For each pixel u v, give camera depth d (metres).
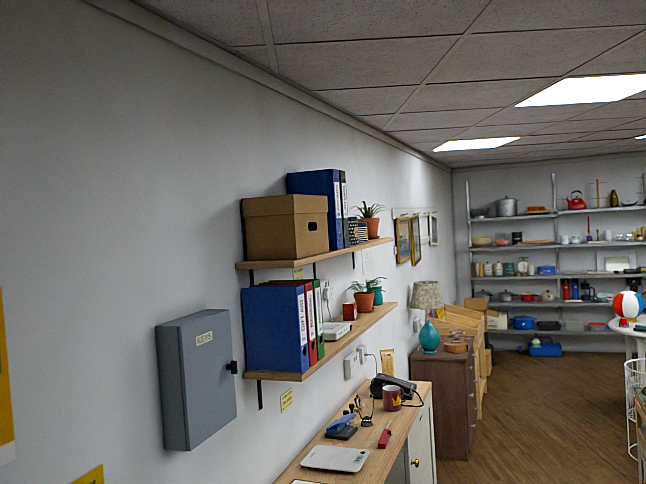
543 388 5.129
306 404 2.090
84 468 1.046
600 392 4.923
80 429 1.041
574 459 3.671
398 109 2.734
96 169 1.114
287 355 1.598
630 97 2.820
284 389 1.910
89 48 1.112
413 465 2.285
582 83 2.389
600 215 6.162
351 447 2.021
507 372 5.698
